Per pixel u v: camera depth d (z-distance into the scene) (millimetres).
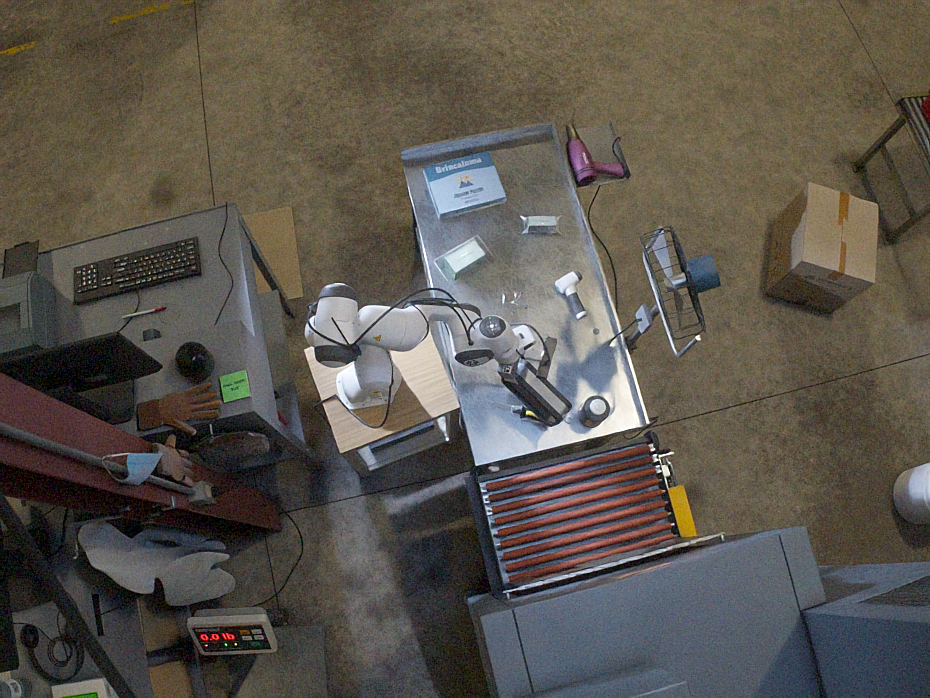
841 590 1772
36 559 1007
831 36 3909
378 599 3035
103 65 3725
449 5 3861
